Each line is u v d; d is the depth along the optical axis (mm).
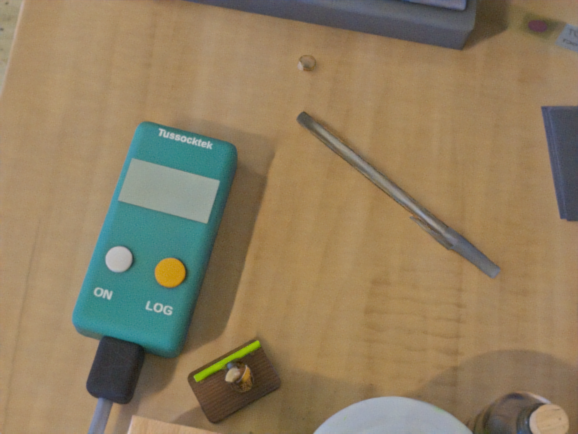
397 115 570
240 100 565
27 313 510
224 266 528
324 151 557
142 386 501
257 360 506
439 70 583
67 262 522
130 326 483
